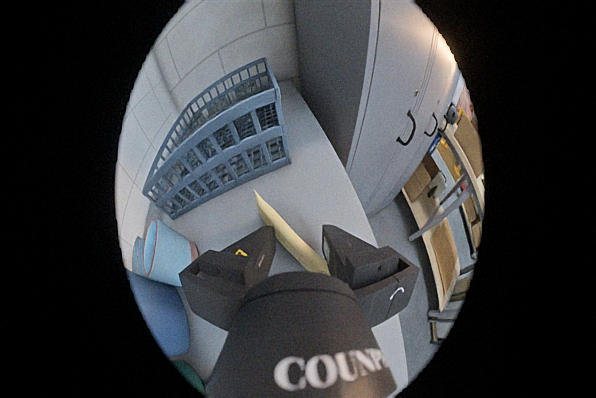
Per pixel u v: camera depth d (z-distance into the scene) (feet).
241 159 0.848
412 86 0.546
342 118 0.890
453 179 3.333
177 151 0.393
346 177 0.695
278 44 1.181
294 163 0.780
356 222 0.571
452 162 3.899
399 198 3.582
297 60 1.424
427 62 0.349
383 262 0.164
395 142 1.038
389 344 0.263
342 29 0.458
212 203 0.713
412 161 1.665
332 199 0.643
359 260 0.180
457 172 3.359
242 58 1.150
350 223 0.574
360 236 0.538
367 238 0.527
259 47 1.131
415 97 0.628
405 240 2.903
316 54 0.900
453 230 2.280
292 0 0.744
